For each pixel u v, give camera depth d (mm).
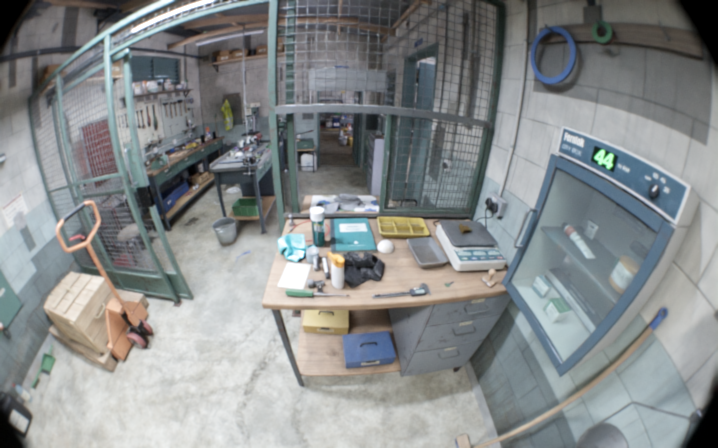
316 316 1524
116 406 763
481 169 1281
